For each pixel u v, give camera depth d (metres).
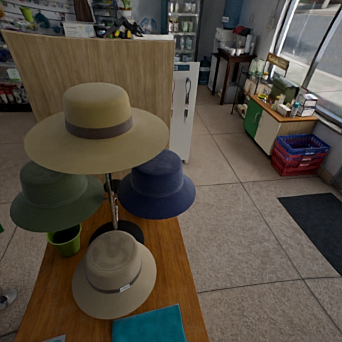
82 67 0.853
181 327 0.755
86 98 0.565
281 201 2.278
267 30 3.392
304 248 1.889
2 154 2.688
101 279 0.704
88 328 0.751
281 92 2.798
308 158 2.460
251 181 2.497
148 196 0.749
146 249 0.899
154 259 0.933
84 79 0.877
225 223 2.041
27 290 1.566
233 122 3.563
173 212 0.752
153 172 0.718
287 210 2.190
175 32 4.681
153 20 4.374
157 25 4.654
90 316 0.775
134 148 0.604
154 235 1.020
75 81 0.877
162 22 4.408
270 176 2.577
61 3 4.226
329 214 2.177
